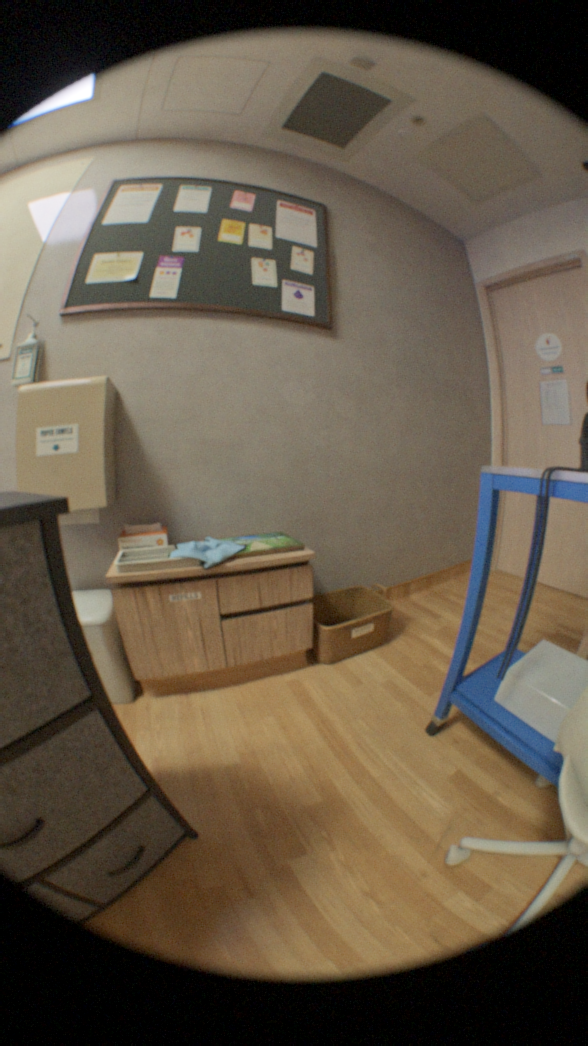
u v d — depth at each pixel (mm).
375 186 1104
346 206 1060
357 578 1380
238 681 915
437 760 527
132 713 676
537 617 1138
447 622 1261
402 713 738
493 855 173
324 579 1297
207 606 800
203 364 950
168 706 746
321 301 1085
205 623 803
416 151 696
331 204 1023
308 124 616
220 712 756
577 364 1104
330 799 454
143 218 683
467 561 1797
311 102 404
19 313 570
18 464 581
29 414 576
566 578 1321
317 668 1005
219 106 376
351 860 270
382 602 1195
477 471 1721
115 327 782
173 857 237
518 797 309
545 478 385
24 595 172
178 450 962
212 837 320
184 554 752
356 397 1240
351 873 234
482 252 1401
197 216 779
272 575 876
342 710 780
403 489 1430
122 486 892
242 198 829
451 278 1454
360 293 1176
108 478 761
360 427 1269
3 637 143
